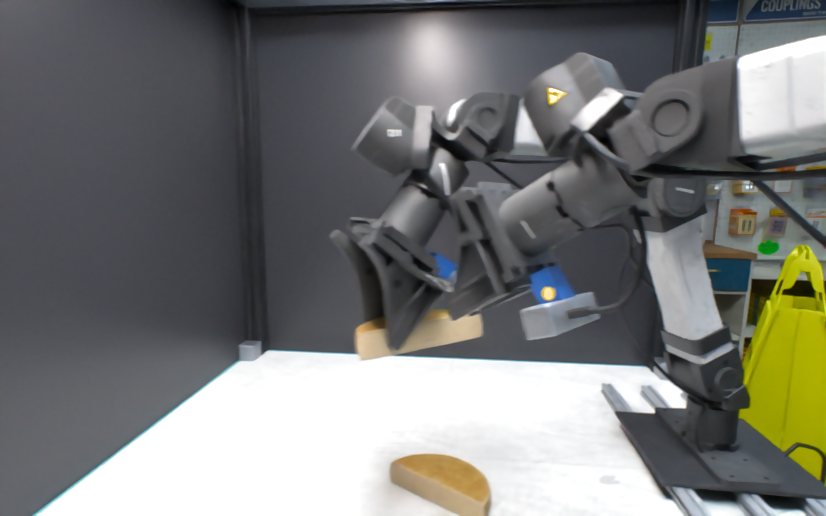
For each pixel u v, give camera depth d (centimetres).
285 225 110.3
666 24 95.7
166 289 81.4
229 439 74.5
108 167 67.4
